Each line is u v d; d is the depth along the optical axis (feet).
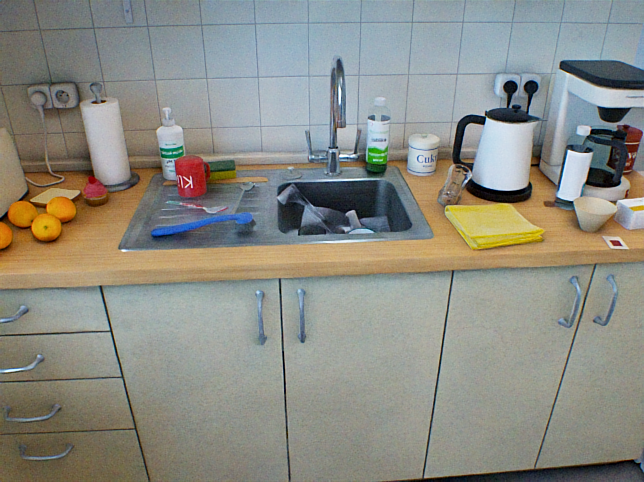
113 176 4.970
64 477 4.918
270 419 4.737
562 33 5.241
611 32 5.269
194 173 4.783
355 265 3.938
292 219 5.295
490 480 5.658
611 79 4.247
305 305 4.166
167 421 4.658
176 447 4.824
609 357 4.701
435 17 5.085
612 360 4.722
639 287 4.343
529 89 5.284
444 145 5.724
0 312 3.987
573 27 5.220
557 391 4.882
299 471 5.107
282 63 5.187
